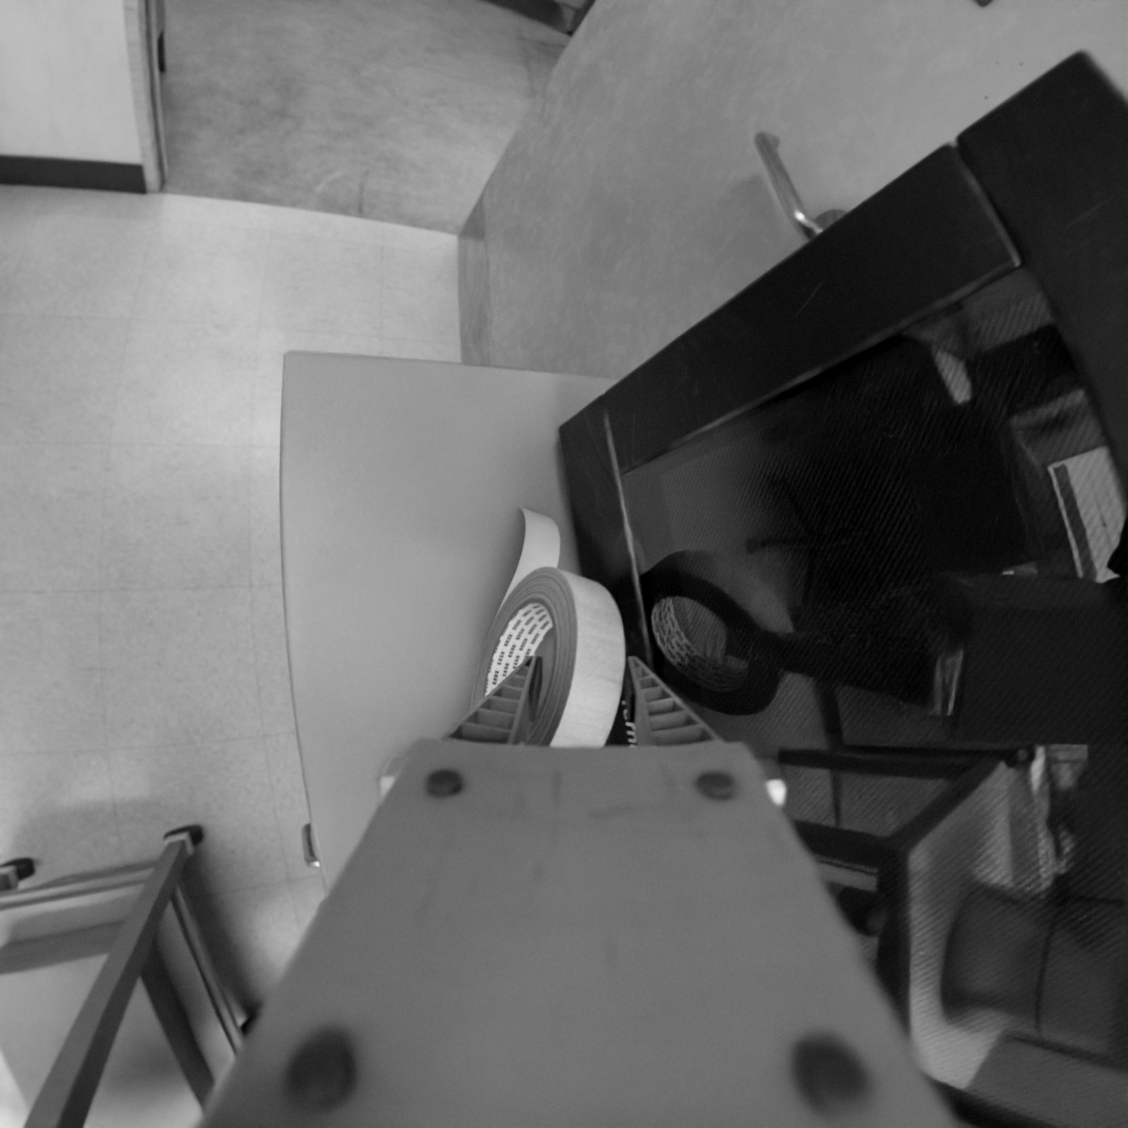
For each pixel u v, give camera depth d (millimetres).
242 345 1058
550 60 2142
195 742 768
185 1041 408
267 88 1295
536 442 303
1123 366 81
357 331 1223
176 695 780
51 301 837
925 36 332
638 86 706
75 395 828
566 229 882
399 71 1608
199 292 1034
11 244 803
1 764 562
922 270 123
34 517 727
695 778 78
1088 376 88
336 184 1323
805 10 437
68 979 344
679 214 623
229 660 855
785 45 465
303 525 222
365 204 1353
